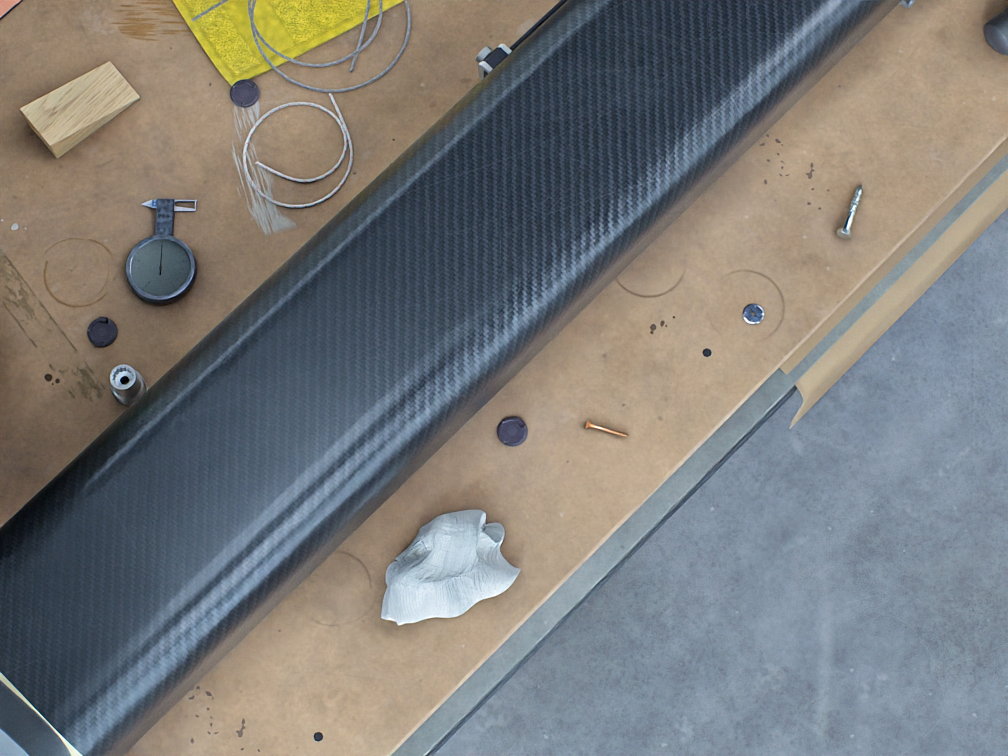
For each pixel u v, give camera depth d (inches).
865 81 82.93
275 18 83.55
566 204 75.33
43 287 80.85
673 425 79.33
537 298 74.86
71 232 81.42
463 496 78.66
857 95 82.78
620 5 77.34
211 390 73.60
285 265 75.71
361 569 77.96
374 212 75.38
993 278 118.91
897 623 113.84
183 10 83.65
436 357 73.93
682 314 80.47
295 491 72.70
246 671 76.99
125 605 71.64
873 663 113.28
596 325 80.36
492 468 78.93
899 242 81.25
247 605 72.74
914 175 81.90
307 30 83.42
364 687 76.82
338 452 73.06
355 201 76.23
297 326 74.19
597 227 75.36
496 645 77.24
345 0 83.75
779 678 113.09
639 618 113.97
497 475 78.86
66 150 82.13
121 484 72.74
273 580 72.96
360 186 81.86
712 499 115.66
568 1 78.59
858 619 113.90
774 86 77.31
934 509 115.46
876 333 109.63
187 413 73.39
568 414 79.46
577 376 79.85
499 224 75.15
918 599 114.17
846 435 116.57
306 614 77.53
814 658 113.37
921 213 81.49
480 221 75.18
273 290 74.90
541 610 101.39
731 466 116.14
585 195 75.42
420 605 76.81
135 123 82.59
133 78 83.08
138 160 82.18
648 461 78.98
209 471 72.85
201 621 71.90
